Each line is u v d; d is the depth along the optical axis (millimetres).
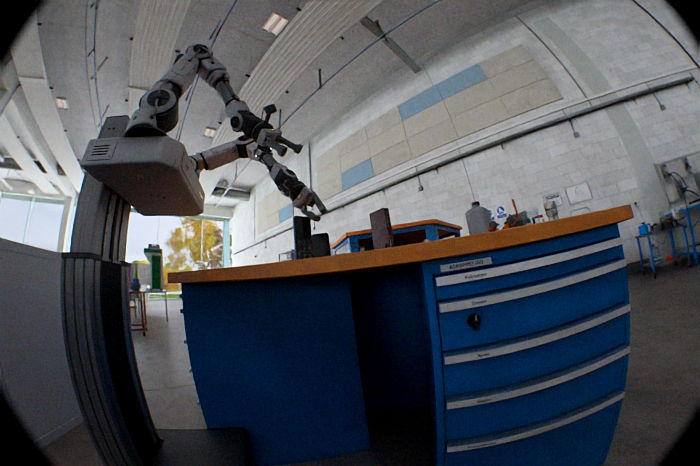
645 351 528
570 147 2780
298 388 689
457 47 4310
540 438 301
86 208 339
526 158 3380
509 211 3595
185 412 830
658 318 688
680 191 1198
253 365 671
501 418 354
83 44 1850
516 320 406
